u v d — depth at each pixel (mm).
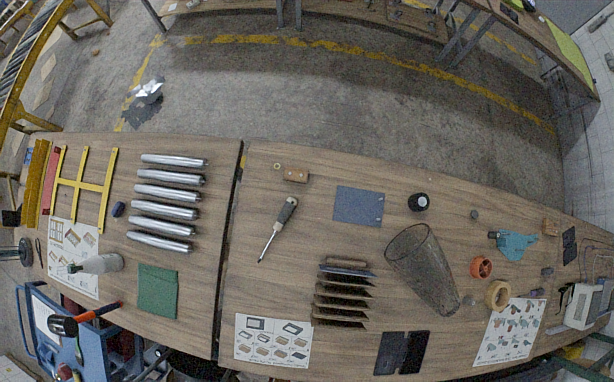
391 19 1483
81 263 555
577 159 1389
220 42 1726
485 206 728
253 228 727
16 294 699
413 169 739
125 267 736
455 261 715
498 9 915
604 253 718
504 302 657
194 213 717
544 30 921
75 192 747
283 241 723
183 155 766
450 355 686
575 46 928
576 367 515
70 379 734
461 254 716
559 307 705
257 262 713
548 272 674
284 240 724
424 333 686
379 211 726
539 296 695
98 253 740
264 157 743
